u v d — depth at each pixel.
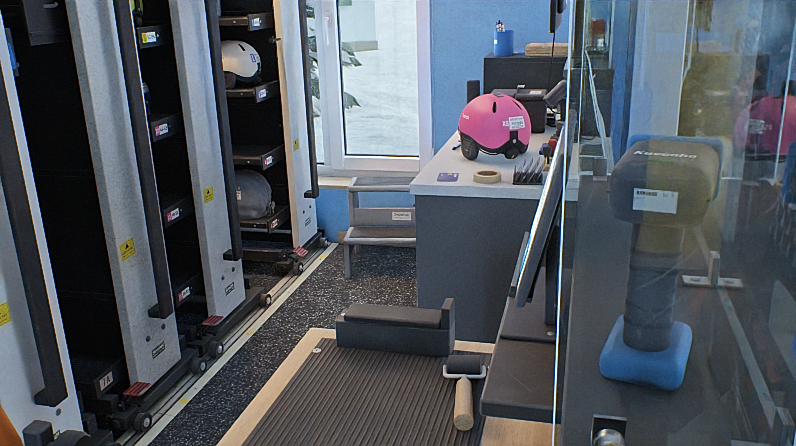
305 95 3.441
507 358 0.802
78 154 2.252
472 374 1.010
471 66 3.453
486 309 1.945
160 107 2.712
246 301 3.052
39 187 2.329
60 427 1.976
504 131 2.010
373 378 1.035
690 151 0.482
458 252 1.913
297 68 3.454
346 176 3.980
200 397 2.487
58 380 1.868
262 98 3.279
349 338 1.118
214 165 2.726
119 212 2.180
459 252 1.912
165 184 2.813
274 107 3.528
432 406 0.962
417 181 1.903
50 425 0.537
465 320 1.971
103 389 2.273
